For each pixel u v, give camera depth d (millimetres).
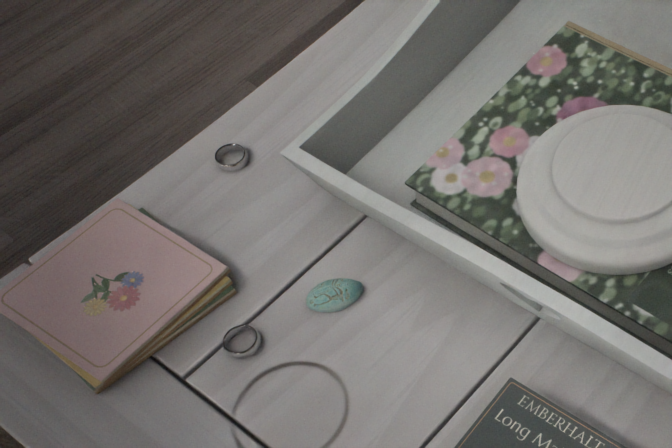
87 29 1397
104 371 464
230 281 499
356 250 515
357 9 625
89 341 474
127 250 505
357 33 613
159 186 550
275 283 506
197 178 552
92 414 468
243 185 547
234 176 551
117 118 1297
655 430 440
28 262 1167
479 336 478
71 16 1414
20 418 470
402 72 545
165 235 509
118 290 491
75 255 505
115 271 498
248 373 475
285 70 598
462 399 458
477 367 467
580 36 552
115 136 1279
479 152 508
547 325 478
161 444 456
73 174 1244
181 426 461
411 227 462
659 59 568
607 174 459
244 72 1335
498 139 513
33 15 1418
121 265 500
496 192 492
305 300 498
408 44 542
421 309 490
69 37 1390
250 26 1386
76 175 1243
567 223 449
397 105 550
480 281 491
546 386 458
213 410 465
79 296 490
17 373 484
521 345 472
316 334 486
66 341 475
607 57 541
